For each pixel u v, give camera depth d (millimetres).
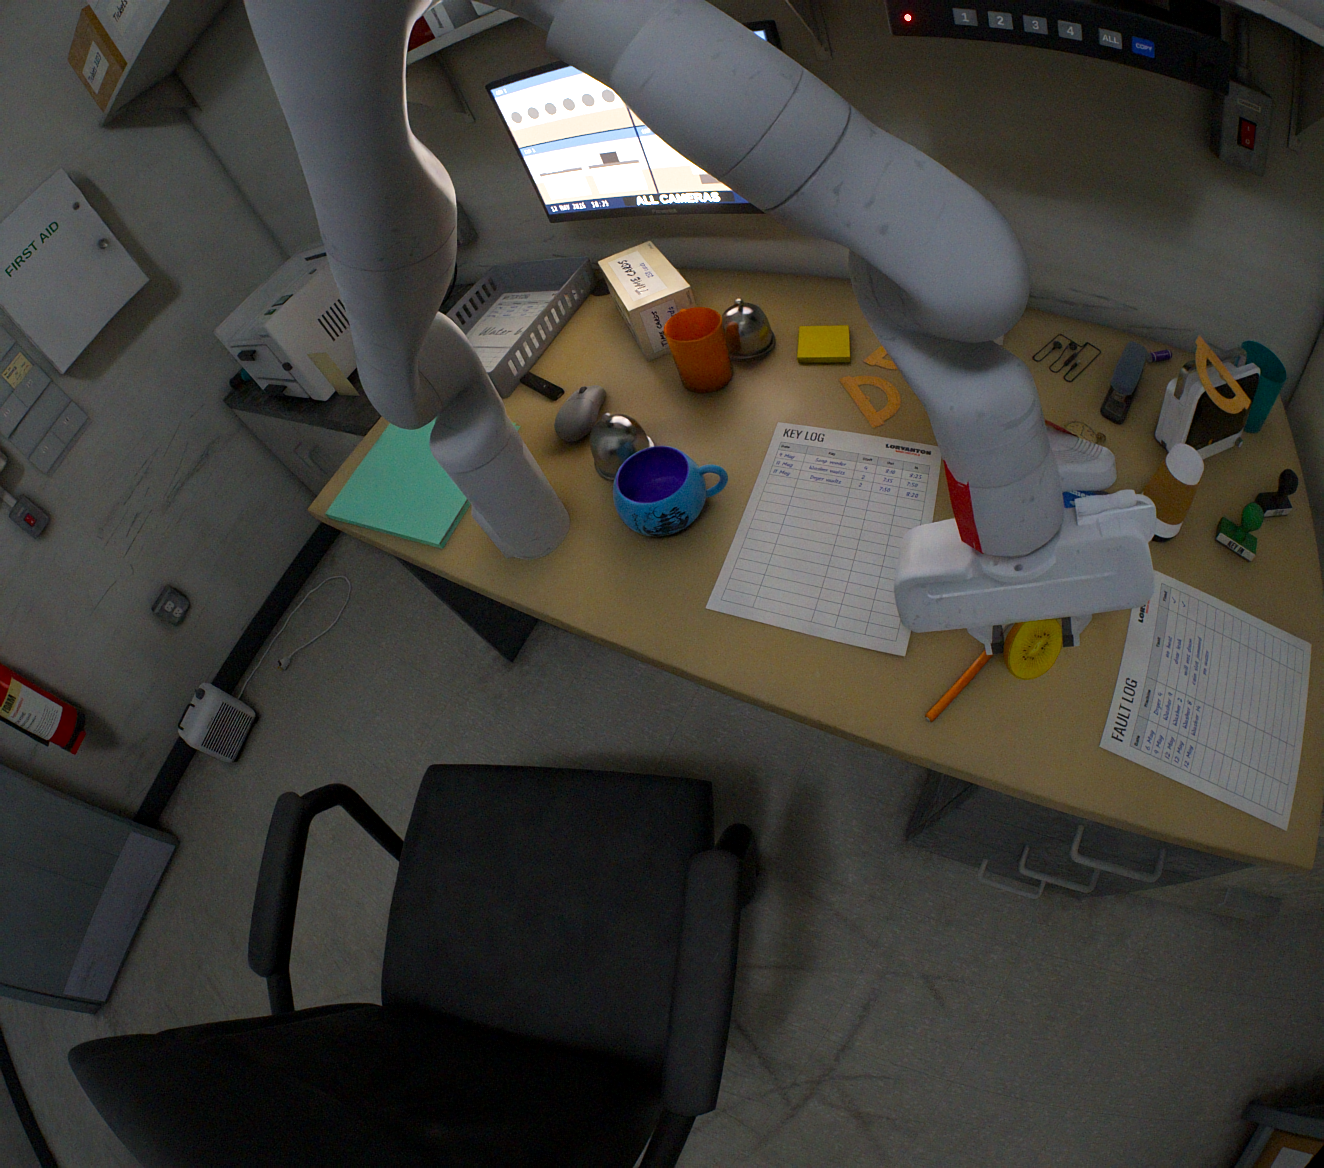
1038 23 249
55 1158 726
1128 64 220
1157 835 311
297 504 2003
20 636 1214
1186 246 426
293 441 1571
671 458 712
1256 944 414
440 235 328
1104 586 286
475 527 818
